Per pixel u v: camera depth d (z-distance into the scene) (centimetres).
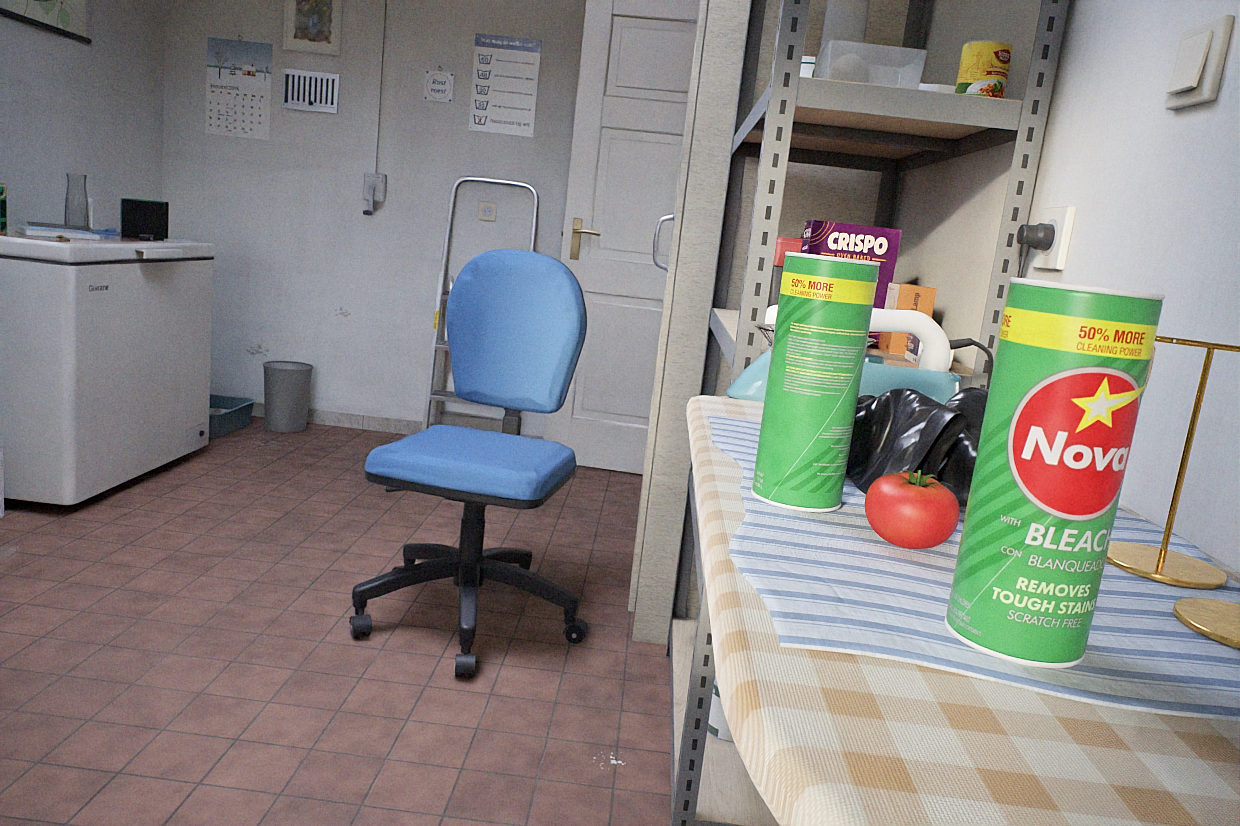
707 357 227.3
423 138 417.6
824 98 133.7
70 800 158.1
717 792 164.7
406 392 440.0
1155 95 105.1
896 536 57.7
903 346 159.1
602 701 212.1
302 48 411.2
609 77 388.3
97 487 298.3
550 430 417.8
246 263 432.0
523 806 170.6
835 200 222.0
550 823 166.6
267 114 418.3
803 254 62.7
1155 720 39.7
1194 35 96.4
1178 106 98.3
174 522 293.4
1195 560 62.5
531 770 182.2
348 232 427.1
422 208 423.4
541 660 228.7
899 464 69.9
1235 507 82.6
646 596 243.0
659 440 235.0
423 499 345.8
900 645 44.0
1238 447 83.2
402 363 437.4
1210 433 87.5
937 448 70.3
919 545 57.8
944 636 45.7
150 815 156.6
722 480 72.0
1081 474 41.5
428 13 407.4
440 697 205.7
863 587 51.5
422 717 196.8
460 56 410.2
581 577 286.2
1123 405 41.1
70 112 356.6
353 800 166.8
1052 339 41.1
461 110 414.5
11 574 242.8
